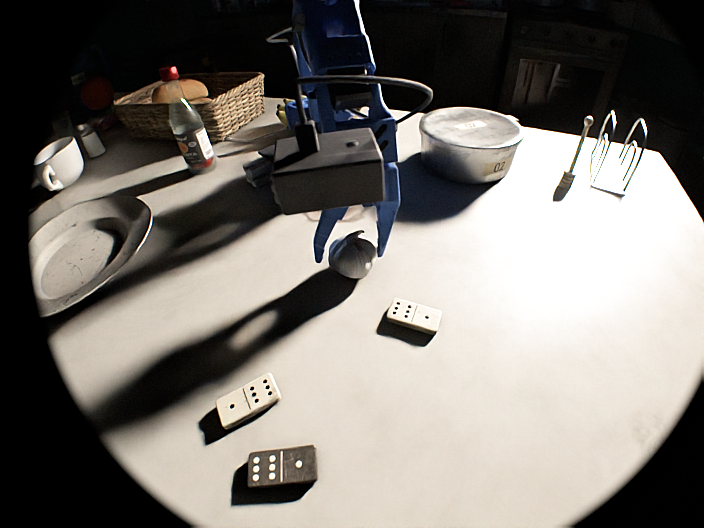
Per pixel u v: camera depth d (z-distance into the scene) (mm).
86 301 299
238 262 346
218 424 216
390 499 181
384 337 274
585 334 269
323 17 251
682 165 2043
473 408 225
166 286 319
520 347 263
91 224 387
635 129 1743
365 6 1718
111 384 232
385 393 236
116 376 238
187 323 284
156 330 277
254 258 350
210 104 526
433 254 351
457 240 368
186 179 489
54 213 429
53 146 492
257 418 221
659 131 1833
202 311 295
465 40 1676
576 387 232
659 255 341
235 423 213
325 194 188
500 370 248
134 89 2399
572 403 223
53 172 447
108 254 349
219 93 715
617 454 189
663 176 483
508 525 165
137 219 377
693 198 1713
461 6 1660
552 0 1440
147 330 276
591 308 290
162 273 333
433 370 250
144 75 2449
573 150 549
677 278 312
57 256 345
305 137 181
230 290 315
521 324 280
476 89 1826
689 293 295
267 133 619
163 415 218
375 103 257
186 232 387
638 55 1786
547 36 1488
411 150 549
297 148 193
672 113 1902
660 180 472
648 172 492
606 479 177
